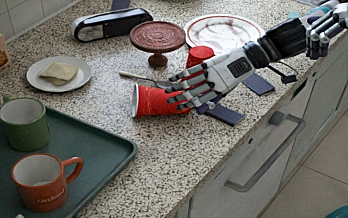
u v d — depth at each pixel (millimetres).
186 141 1125
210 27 1411
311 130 1969
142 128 1149
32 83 1220
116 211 995
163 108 1140
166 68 1294
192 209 1195
